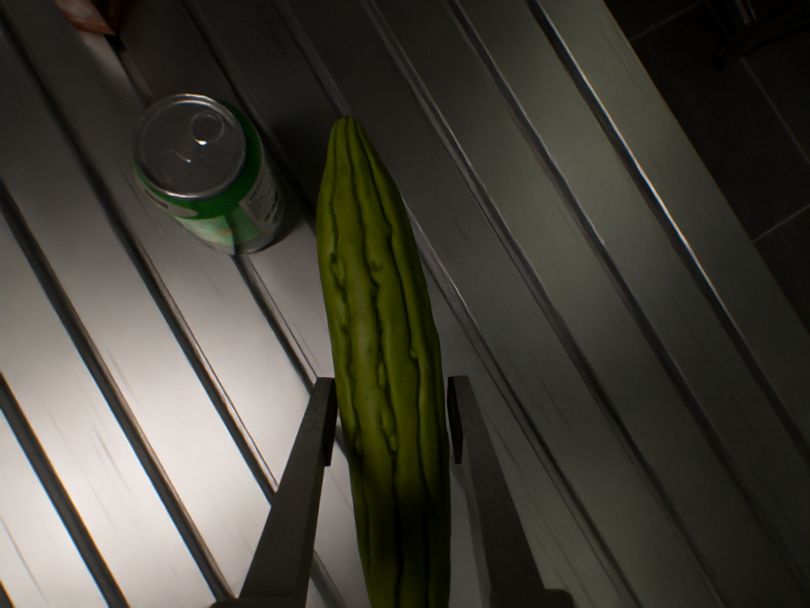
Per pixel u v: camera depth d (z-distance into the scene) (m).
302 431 0.166
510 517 0.138
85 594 0.343
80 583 0.343
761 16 1.265
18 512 0.344
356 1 0.405
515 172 0.404
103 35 0.382
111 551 0.347
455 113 0.404
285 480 0.148
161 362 0.363
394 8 0.407
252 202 0.291
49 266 0.373
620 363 0.397
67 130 0.384
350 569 0.362
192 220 0.279
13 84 0.372
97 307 0.362
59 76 0.376
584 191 0.408
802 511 0.400
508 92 0.414
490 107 0.407
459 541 0.371
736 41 1.352
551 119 0.411
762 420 0.404
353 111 0.395
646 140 0.418
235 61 0.390
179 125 0.269
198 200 0.268
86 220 0.367
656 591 0.382
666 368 0.413
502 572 0.124
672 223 0.414
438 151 0.399
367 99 0.397
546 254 0.400
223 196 0.271
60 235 0.364
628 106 0.419
